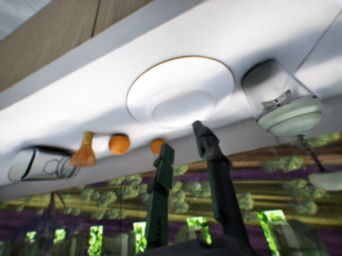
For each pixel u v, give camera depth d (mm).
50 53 308
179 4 154
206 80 230
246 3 144
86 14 323
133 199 514
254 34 178
